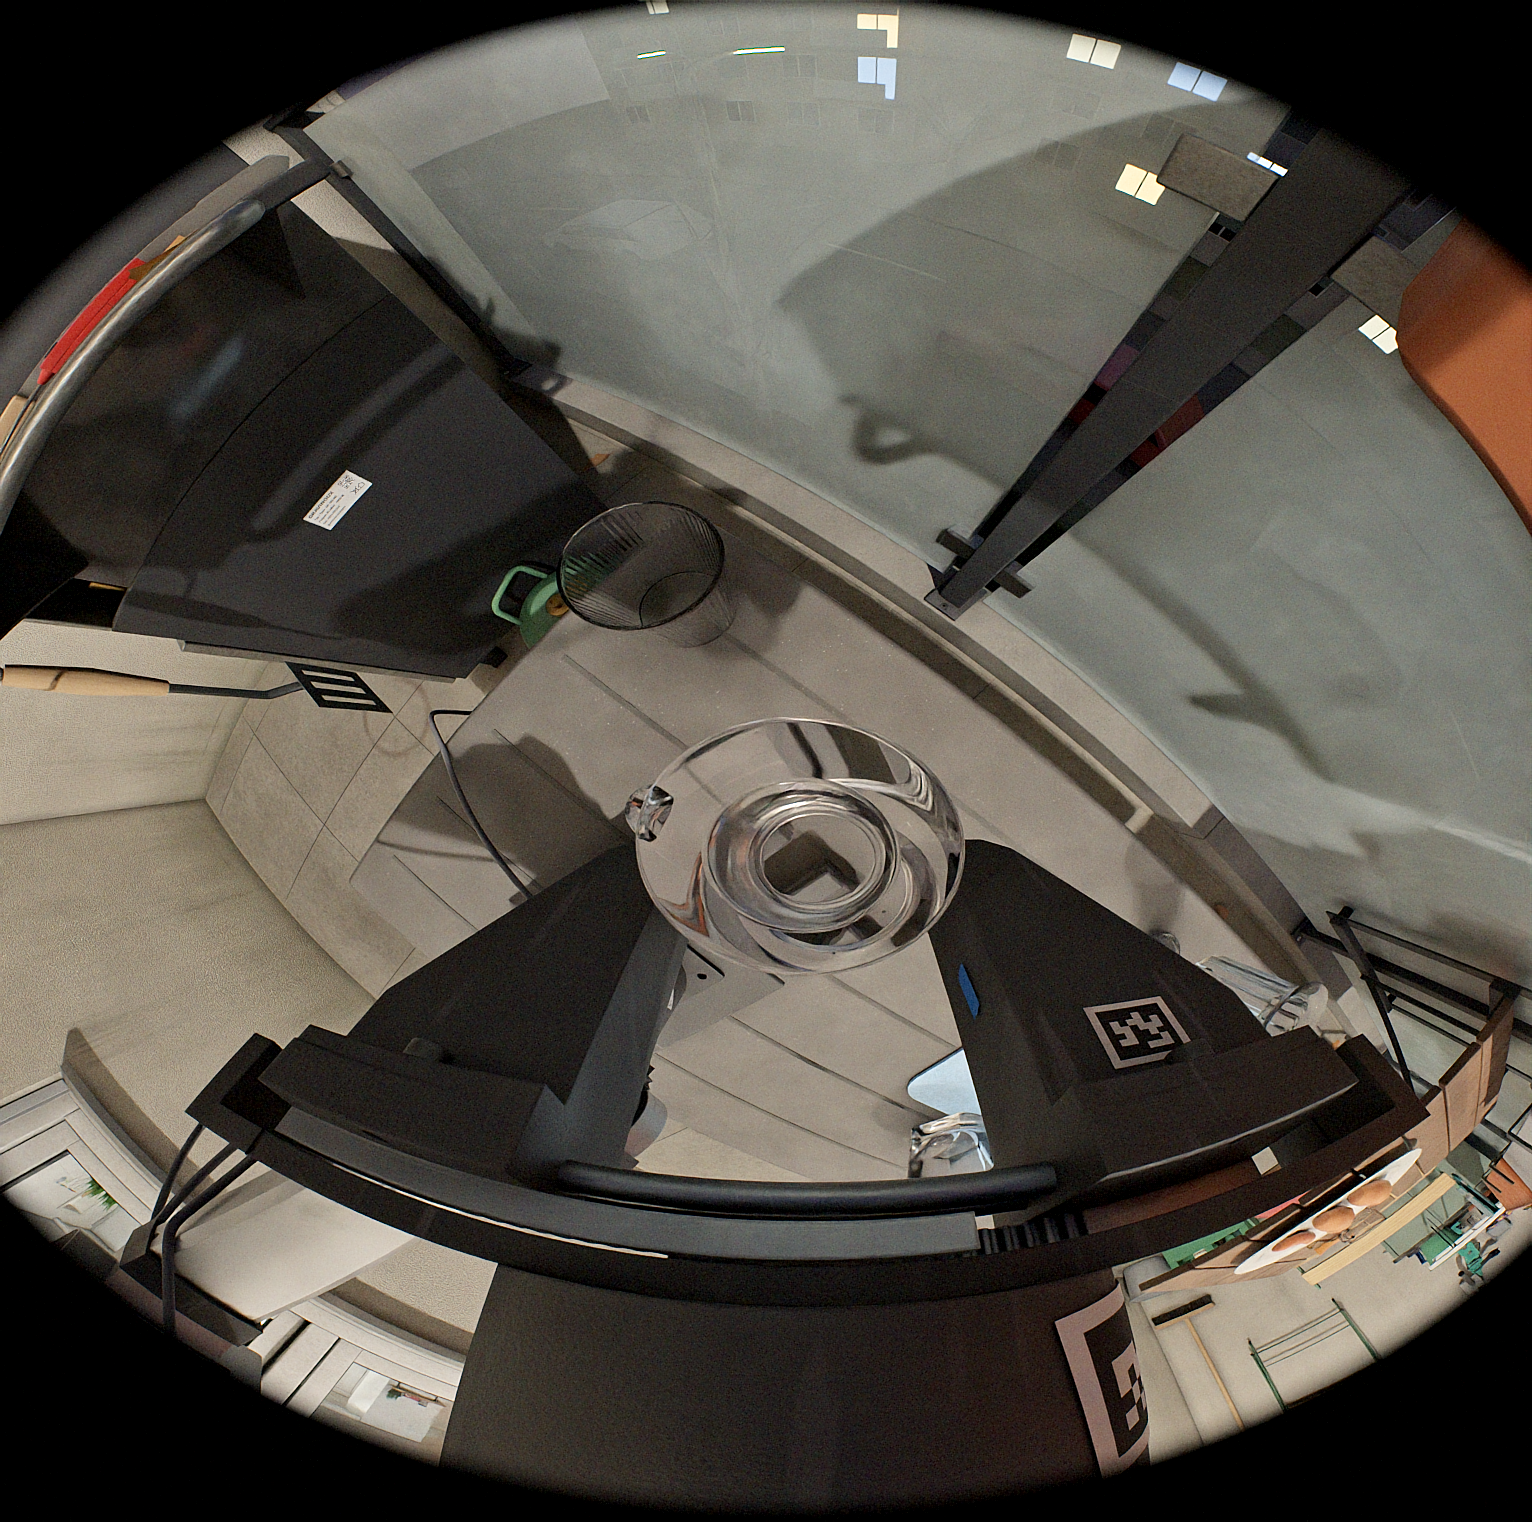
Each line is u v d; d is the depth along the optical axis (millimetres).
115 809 655
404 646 622
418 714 921
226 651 357
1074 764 862
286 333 143
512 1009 57
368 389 258
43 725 364
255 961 772
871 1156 343
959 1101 331
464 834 341
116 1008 353
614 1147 51
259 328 120
